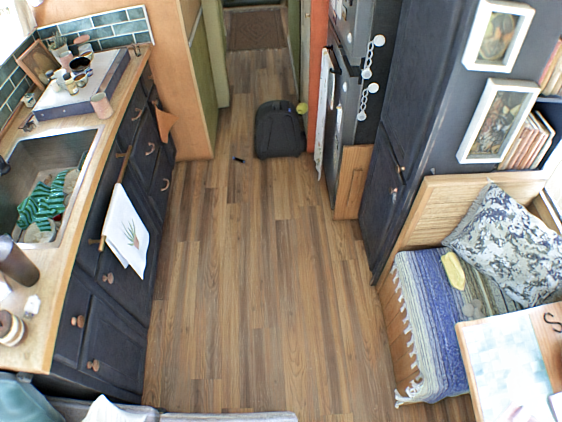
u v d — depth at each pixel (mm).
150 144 1773
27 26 1426
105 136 1267
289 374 1567
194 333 1701
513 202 1056
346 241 2010
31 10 1456
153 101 1839
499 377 837
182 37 1719
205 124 2204
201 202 2221
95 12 1537
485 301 1218
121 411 921
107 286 1217
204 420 1051
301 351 1634
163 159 2014
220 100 2728
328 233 2048
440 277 1298
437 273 1310
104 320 1165
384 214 1473
